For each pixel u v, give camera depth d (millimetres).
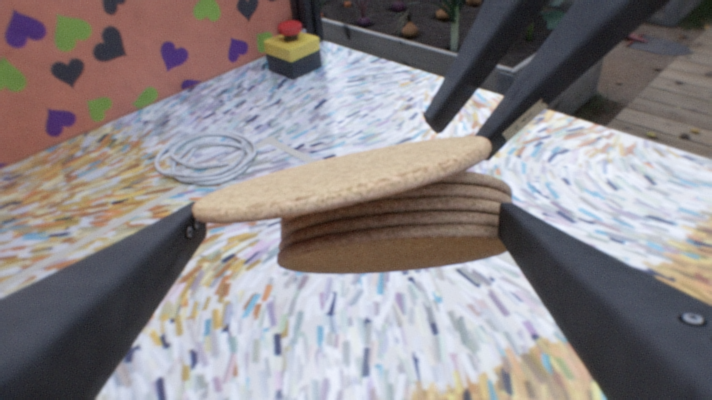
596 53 159
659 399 71
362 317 522
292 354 493
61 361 75
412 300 535
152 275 108
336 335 507
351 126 809
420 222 142
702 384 64
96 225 659
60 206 694
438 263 193
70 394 77
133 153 786
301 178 135
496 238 151
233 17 956
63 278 93
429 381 463
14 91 750
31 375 68
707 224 595
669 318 79
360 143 770
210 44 943
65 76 790
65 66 785
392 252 160
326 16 2559
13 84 745
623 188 654
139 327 102
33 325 76
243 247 612
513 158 718
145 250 108
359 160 147
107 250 107
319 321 521
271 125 826
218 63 969
